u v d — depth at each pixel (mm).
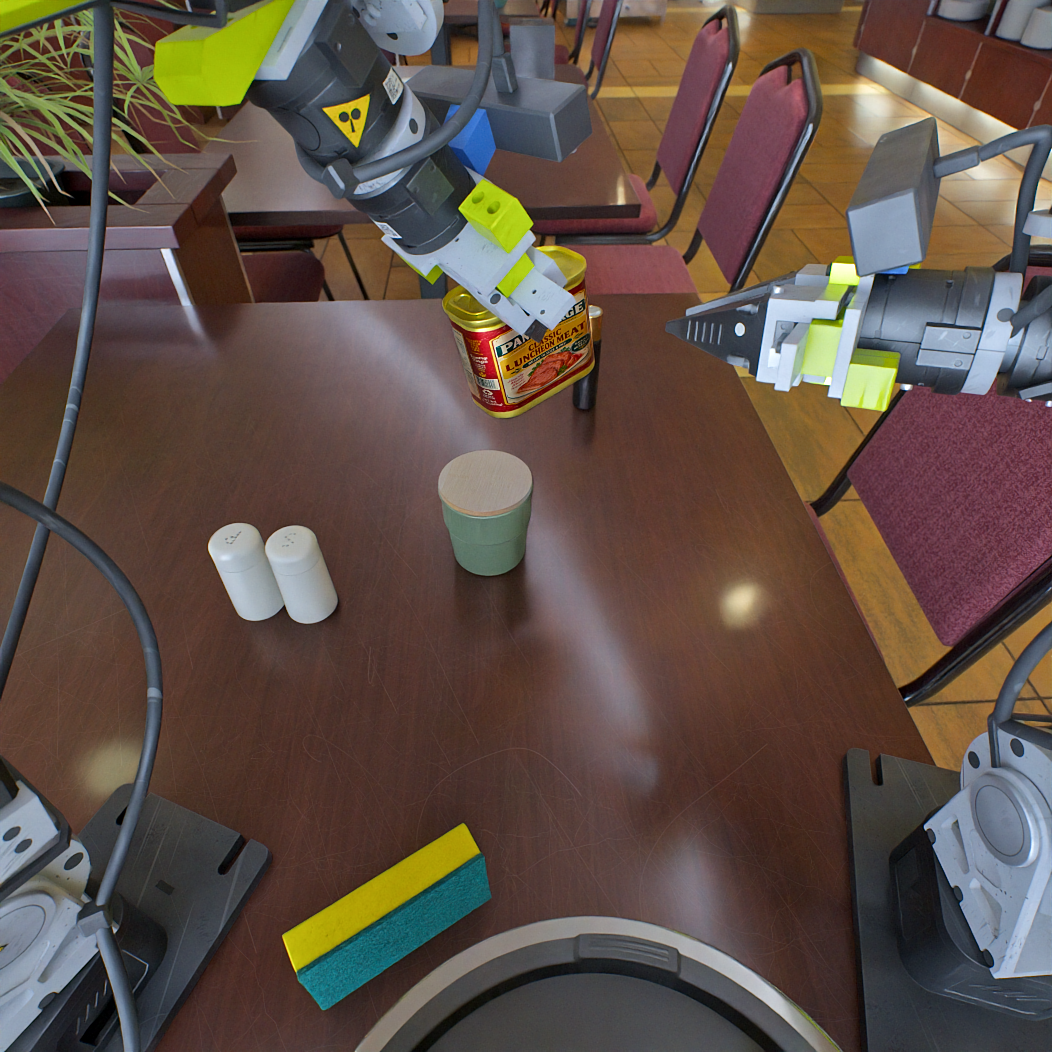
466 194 362
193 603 601
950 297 315
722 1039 292
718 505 693
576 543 654
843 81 5159
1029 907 313
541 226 2024
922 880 390
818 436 1997
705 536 661
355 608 597
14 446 760
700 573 627
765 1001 292
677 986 301
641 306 999
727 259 1571
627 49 6000
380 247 2955
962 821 354
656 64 5569
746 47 6072
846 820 466
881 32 4881
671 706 529
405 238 366
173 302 1050
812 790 481
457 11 2895
